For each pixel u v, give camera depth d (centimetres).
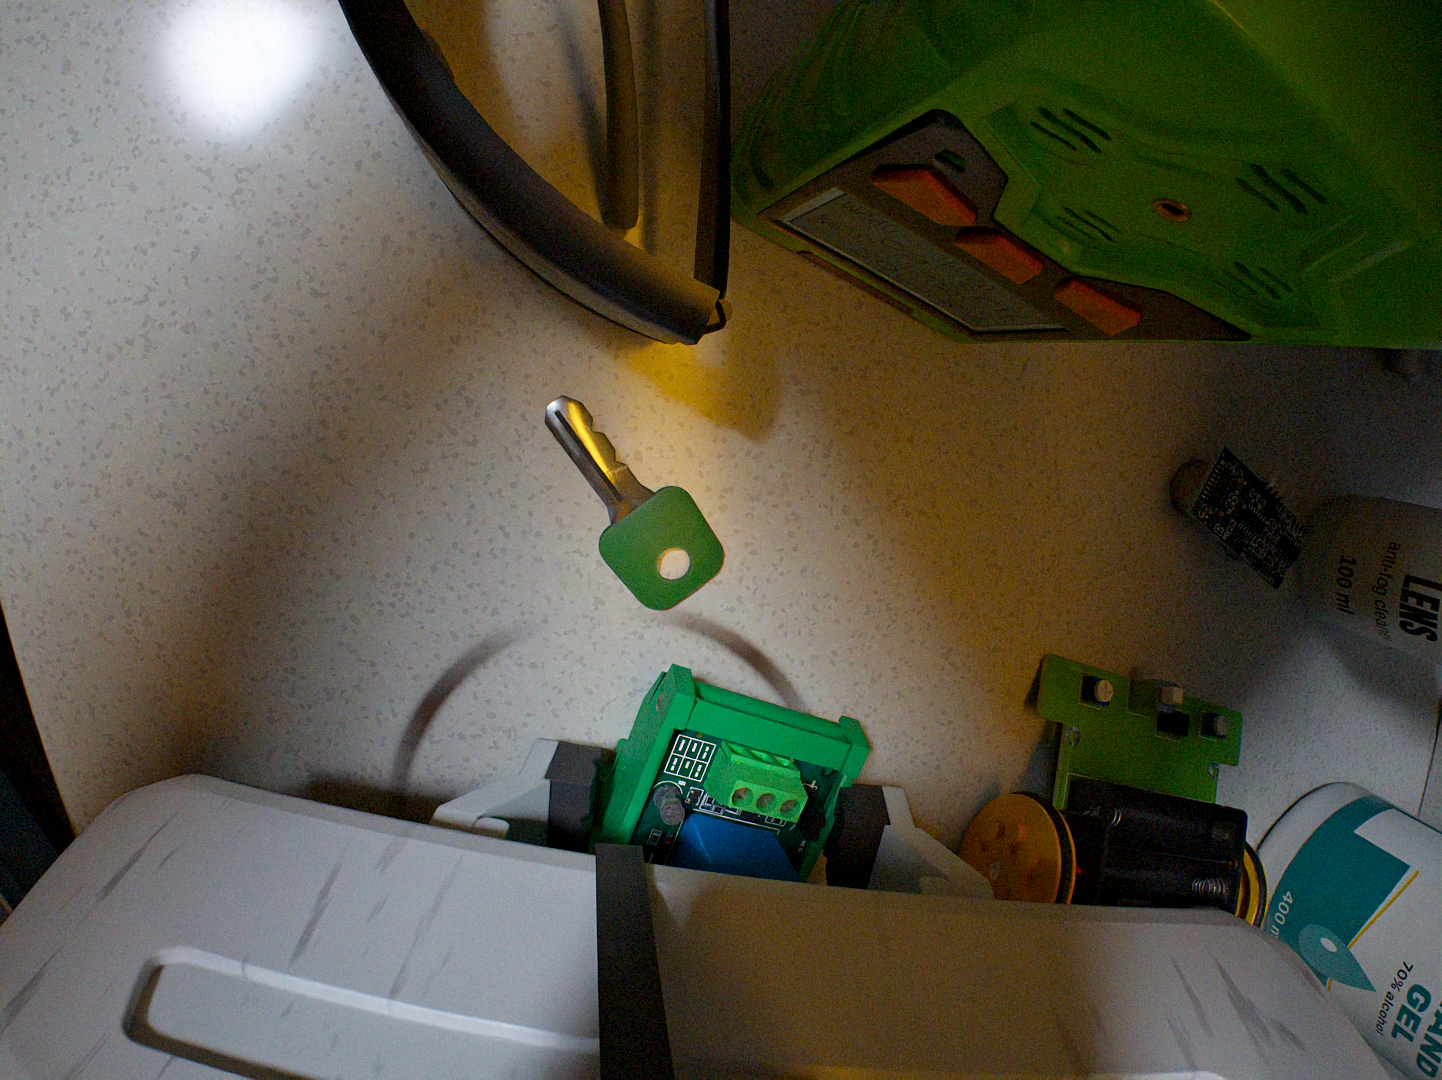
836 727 17.8
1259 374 21.3
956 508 19.8
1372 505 21.3
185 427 15.2
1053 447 20.1
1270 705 24.3
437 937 10.4
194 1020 8.4
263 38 13.8
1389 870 21.2
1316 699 24.9
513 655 18.0
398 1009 9.3
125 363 14.6
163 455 15.2
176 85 13.6
